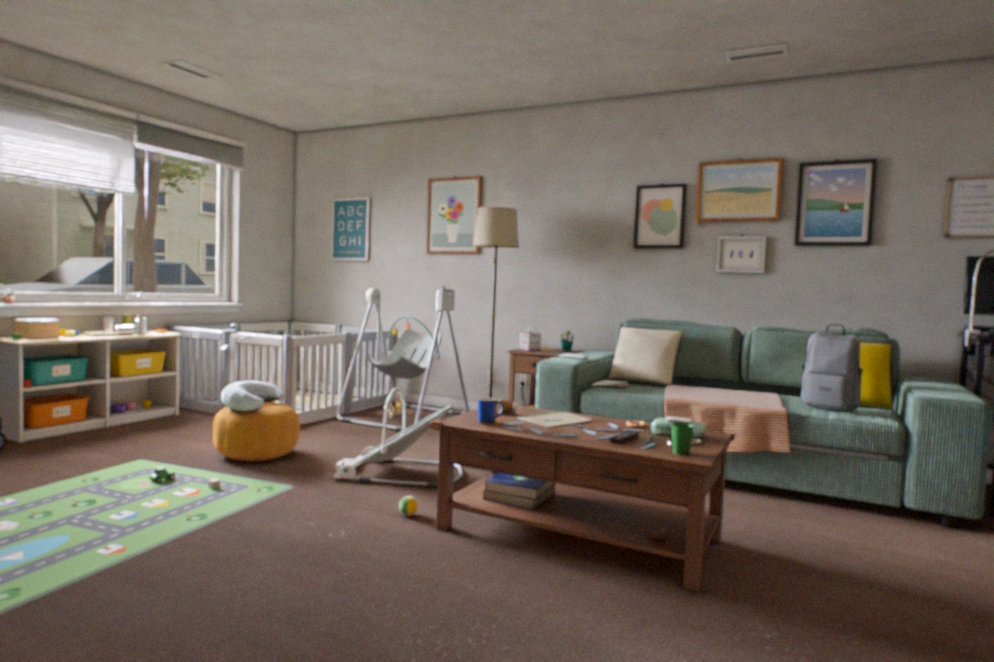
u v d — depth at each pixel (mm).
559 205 4815
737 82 4168
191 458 3567
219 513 2733
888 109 3820
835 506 3145
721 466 2590
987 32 3269
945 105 3690
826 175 3972
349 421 4611
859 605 2128
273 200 5834
